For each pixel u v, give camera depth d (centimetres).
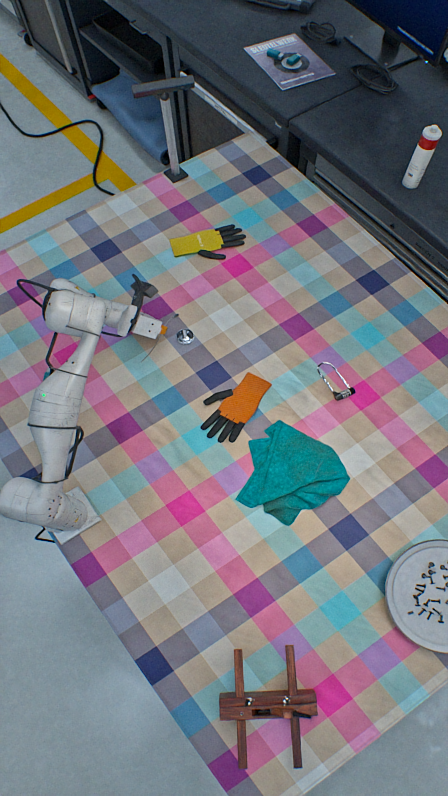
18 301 157.1
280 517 132.3
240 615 124.6
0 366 149.1
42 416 100.8
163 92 142.6
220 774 112.2
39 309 156.0
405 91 177.3
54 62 314.7
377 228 177.0
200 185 173.7
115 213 169.4
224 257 161.6
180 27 190.7
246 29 190.1
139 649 121.8
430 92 177.3
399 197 159.3
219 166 176.9
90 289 158.6
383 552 130.0
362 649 121.8
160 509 134.0
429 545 126.7
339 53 184.9
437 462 138.5
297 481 131.9
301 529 132.2
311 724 115.9
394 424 142.5
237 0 197.2
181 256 163.0
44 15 281.0
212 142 228.1
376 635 122.9
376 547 130.5
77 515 124.2
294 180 174.5
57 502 105.3
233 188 173.2
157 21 193.6
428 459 138.8
